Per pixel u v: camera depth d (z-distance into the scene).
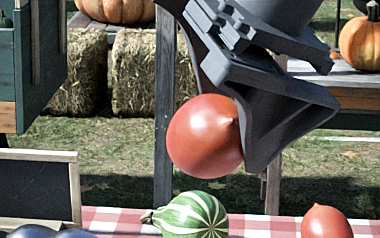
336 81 2.740
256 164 0.589
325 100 0.546
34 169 0.982
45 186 0.992
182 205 0.951
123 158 3.797
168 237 0.953
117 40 4.355
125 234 1.020
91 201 3.343
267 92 0.543
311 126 0.567
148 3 5.632
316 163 3.784
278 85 0.516
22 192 0.998
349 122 3.339
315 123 0.564
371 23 2.796
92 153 3.821
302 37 0.542
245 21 0.506
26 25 2.685
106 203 3.331
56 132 4.093
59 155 0.969
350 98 3.020
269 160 0.591
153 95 4.274
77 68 4.218
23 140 3.958
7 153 0.973
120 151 3.876
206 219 0.943
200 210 0.941
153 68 4.232
